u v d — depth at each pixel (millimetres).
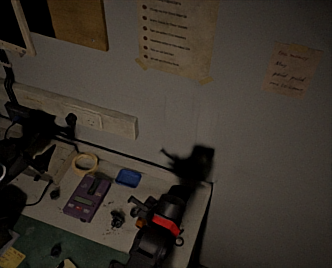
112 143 1392
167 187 1347
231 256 1687
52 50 1145
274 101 968
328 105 917
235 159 1193
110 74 1125
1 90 1351
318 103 923
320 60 840
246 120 1052
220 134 1134
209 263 1829
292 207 1262
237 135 1110
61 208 1282
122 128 1246
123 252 1175
